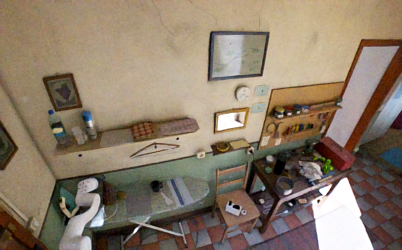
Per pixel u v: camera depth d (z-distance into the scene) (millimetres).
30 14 856
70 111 1206
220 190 2225
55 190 1407
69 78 1087
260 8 1205
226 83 1455
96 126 1326
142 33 1092
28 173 1104
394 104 3045
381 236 1996
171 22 1106
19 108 1081
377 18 1541
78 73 1097
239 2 1147
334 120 3189
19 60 947
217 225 2245
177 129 1375
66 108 1172
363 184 2659
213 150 1708
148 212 1482
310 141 2020
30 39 914
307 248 1935
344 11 1398
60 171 1433
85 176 1534
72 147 1204
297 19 1323
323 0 1292
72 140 1266
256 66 1442
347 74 1829
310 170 1894
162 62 1226
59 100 1137
